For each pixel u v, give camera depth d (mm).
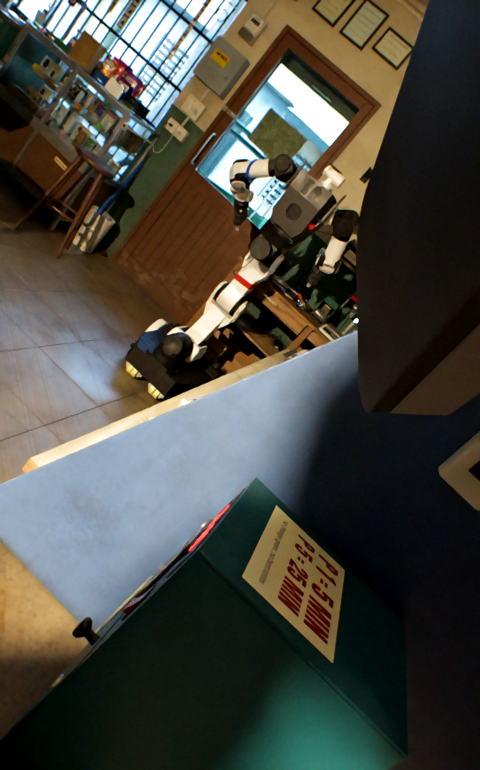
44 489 589
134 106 3792
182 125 4010
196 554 365
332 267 3004
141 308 3971
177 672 384
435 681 509
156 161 4114
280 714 368
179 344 2869
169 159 4085
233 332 4172
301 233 2786
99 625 599
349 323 3935
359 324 53
